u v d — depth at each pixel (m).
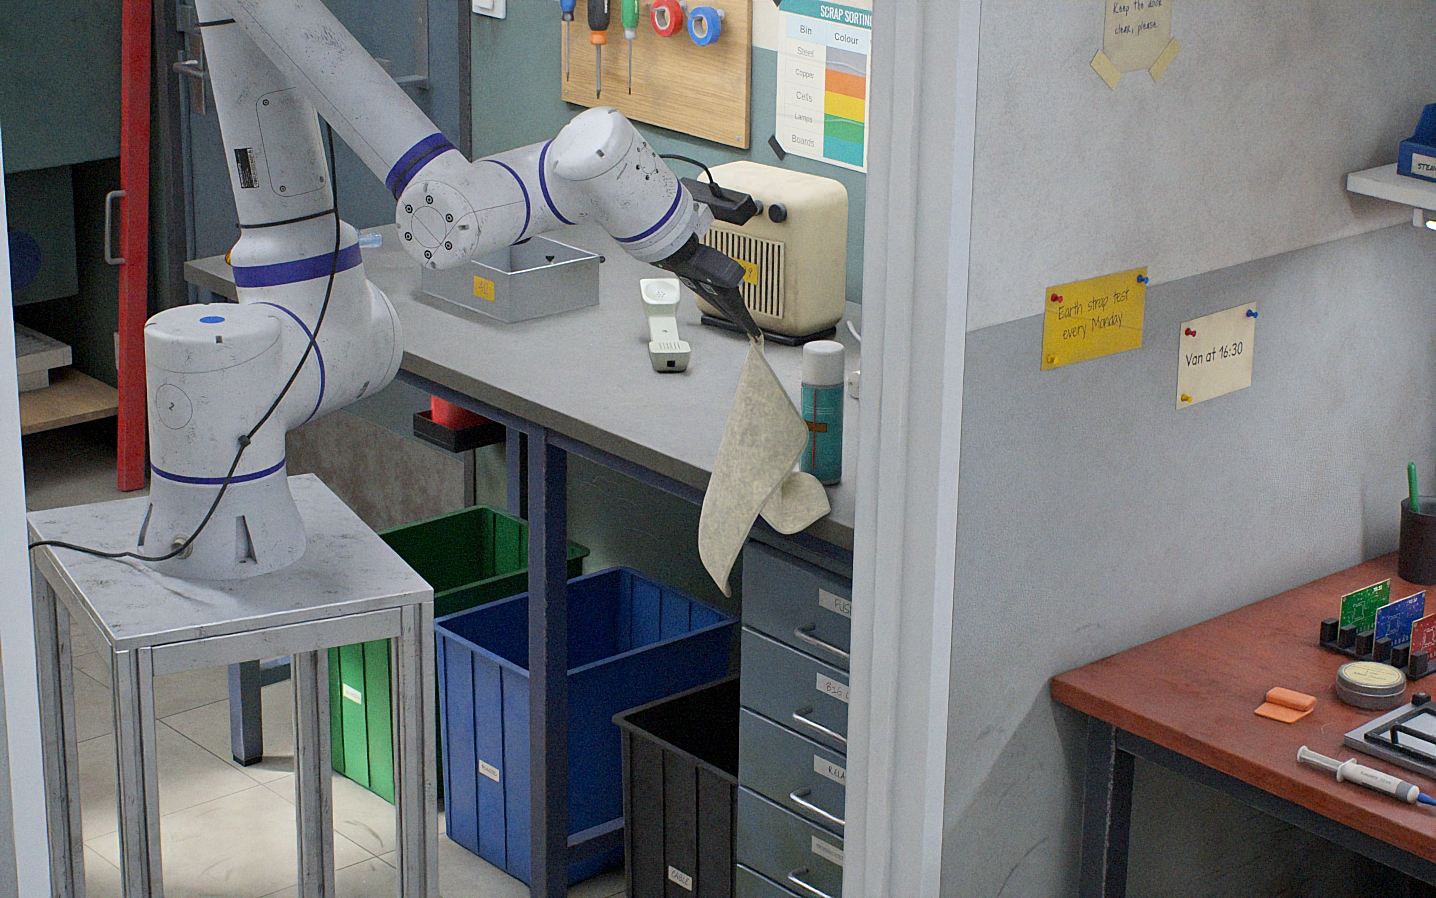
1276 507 3.320
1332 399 3.339
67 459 6.135
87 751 4.735
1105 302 3.018
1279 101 3.128
